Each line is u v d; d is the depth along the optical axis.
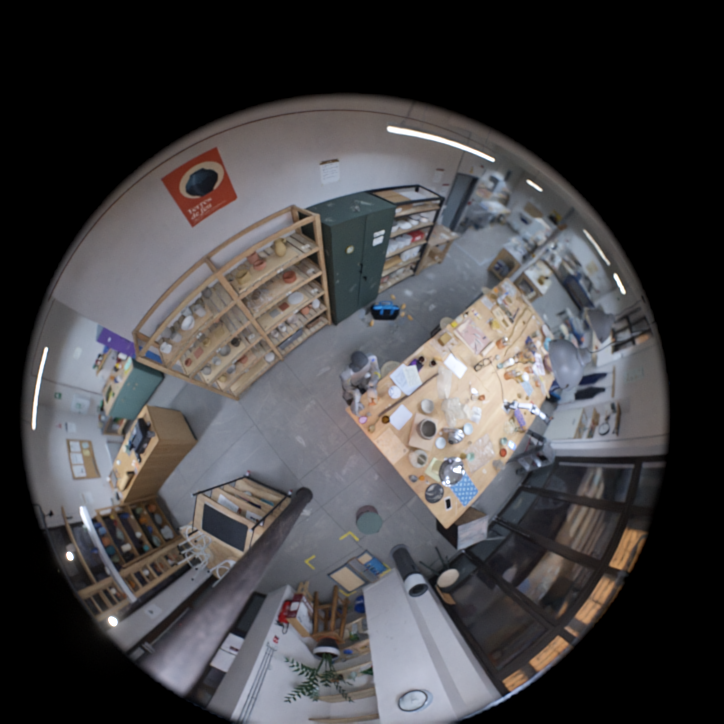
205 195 0.557
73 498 0.789
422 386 2.040
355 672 1.017
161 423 2.101
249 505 1.883
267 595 2.471
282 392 2.871
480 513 2.127
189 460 2.764
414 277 3.090
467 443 2.007
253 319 1.762
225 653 0.947
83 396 1.477
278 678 0.759
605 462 1.084
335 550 2.646
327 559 2.628
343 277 1.961
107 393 2.021
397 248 2.141
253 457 2.780
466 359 2.102
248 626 1.651
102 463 1.816
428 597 1.884
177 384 2.893
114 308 0.685
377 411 2.040
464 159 0.767
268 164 0.577
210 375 2.011
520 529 1.934
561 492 1.681
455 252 3.208
